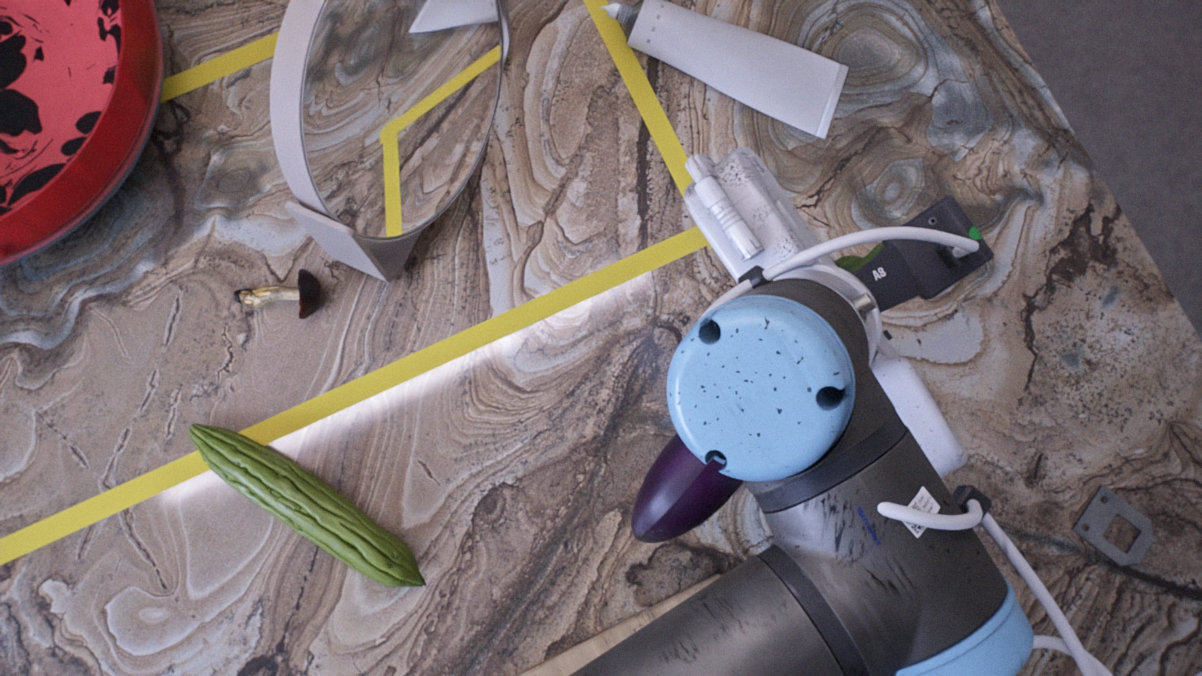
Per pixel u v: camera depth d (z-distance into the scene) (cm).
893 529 34.0
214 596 67.8
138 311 71.5
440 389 70.8
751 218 48.0
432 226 73.1
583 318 71.9
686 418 34.2
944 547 34.3
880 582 33.9
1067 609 68.6
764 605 34.2
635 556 68.8
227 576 68.1
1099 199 74.3
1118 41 173.7
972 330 72.2
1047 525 69.6
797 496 34.9
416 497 69.3
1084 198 74.3
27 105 72.9
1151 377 71.8
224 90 74.9
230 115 74.5
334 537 65.3
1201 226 167.4
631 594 68.3
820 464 34.2
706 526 69.2
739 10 76.8
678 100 75.3
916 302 72.6
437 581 68.2
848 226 73.6
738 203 48.1
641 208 73.6
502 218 73.3
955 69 76.2
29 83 73.3
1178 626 68.5
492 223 73.2
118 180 68.2
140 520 68.7
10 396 70.2
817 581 34.3
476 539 68.8
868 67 76.1
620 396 70.9
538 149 74.4
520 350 71.4
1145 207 167.9
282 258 72.4
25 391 70.3
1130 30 174.1
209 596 67.8
